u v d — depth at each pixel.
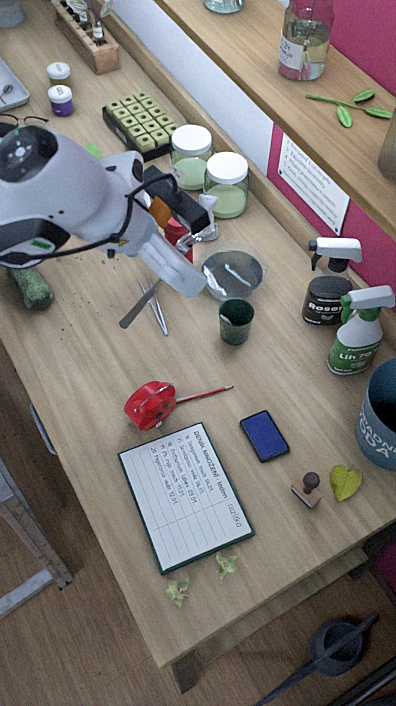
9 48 1.710
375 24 0.900
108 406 1.097
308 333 1.188
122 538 0.968
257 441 1.049
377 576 1.771
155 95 1.604
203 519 0.971
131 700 1.630
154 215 0.807
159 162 1.461
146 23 1.573
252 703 1.628
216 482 1.004
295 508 0.996
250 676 1.661
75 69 1.662
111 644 1.700
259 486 1.016
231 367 1.144
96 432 1.068
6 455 2.003
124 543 0.964
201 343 1.174
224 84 1.352
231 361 1.151
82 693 1.638
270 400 1.106
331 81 0.937
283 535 0.972
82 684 1.649
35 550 1.449
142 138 1.443
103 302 1.227
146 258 0.782
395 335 1.142
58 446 1.054
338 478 1.023
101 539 0.967
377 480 1.024
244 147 1.391
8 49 1.708
